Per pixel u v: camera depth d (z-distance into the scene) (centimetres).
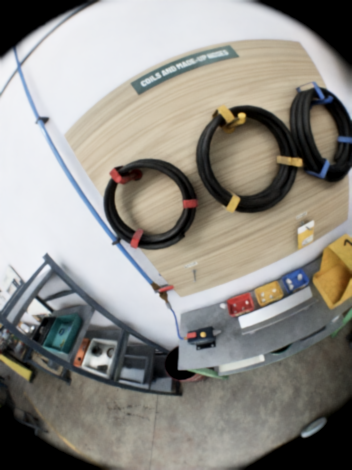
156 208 51.4
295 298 49.4
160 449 35.2
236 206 40.5
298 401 36.7
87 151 41.8
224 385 85.0
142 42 22.0
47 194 51.9
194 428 54.2
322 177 30.5
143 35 19.9
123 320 98.1
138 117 36.5
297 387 48.4
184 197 40.4
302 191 43.4
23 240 67.4
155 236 49.7
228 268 63.2
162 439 47.1
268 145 37.6
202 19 13.9
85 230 60.1
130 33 18.7
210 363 51.4
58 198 52.8
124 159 43.4
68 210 55.5
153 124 37.7
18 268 85.1
